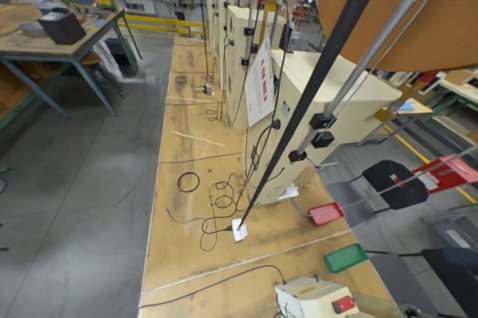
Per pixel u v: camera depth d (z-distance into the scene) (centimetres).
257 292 66.8
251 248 77.0
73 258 121.5
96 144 190.9
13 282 109.2
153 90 279.9
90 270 118.4
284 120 39.1
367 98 33.5
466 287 84.2
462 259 85.6
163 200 86.0
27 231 128.2
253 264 72.9
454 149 228.6
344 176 212.1
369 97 34.0
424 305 95.1
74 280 113.9
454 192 220.9
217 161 107.8
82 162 173.4
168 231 76.8
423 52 18.9
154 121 230.0
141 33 454.1
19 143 177.7
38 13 208.1
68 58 158.9
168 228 77.6
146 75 309.3
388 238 165.6
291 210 92.4
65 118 210.5
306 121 34.2
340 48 9.4
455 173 159.3
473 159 213.1
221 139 121.8
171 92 153.4
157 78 307.7
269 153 51.8
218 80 182.0
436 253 95.1
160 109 249.1
